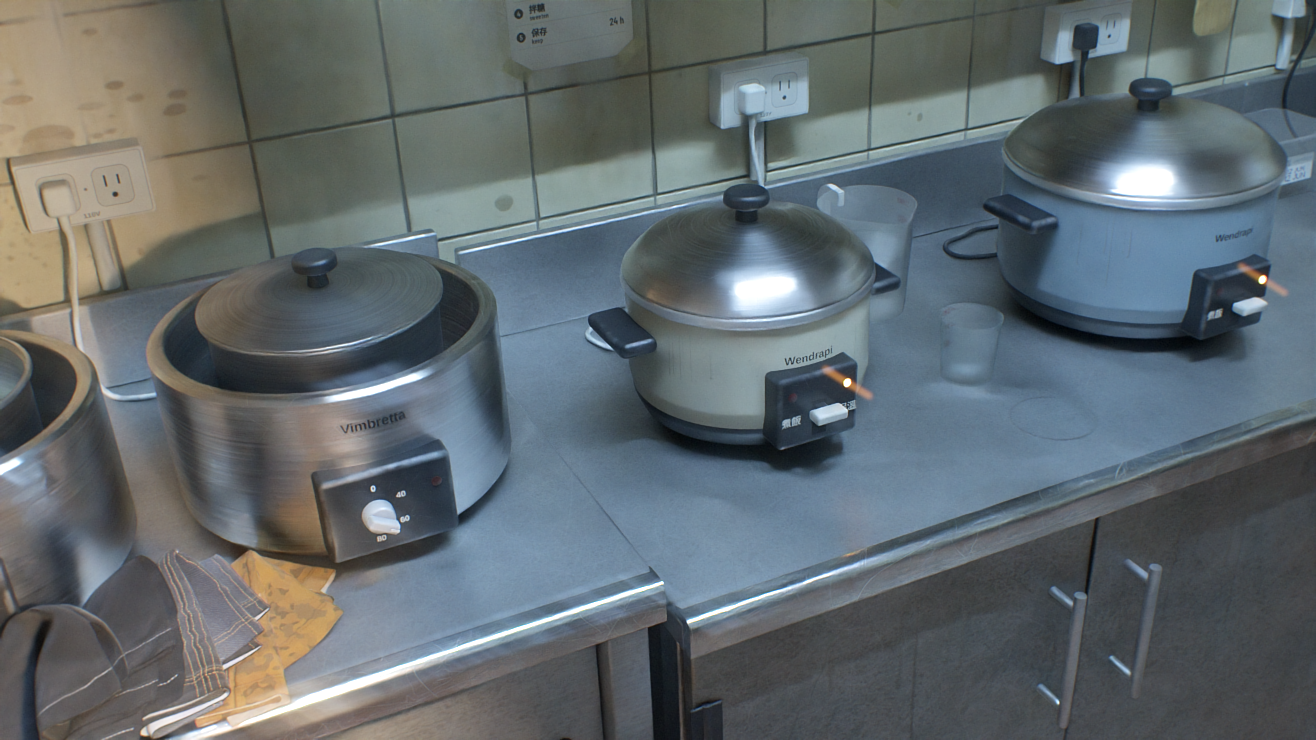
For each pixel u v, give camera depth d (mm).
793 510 1267
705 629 1138
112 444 1116
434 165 1510
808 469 1328
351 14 1400
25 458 997
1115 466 1311
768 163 1702
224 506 1121
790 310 1255
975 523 1238
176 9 1325
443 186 1526
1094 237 1451
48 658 986
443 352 1113
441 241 1557
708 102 1626
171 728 961
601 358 1549
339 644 1046
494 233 1579
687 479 1321
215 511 1132
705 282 1268
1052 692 1417
